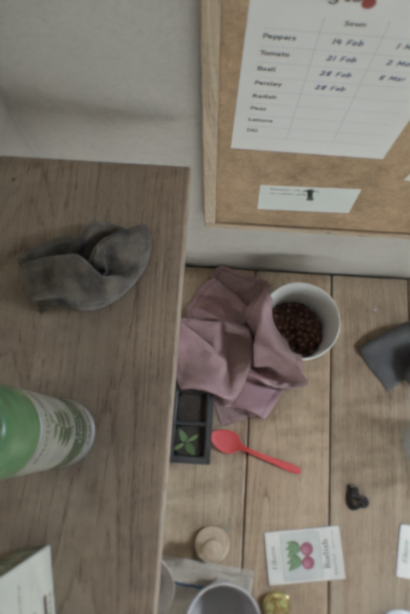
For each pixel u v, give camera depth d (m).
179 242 0.464
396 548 0.831
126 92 0.473
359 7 0.349
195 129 0.524
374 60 0.396
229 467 0.858
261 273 0.938
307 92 0.437
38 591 0.366
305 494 0.849
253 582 0.818
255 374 0.869
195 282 0.933
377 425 0.876
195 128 0.522
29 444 0.273
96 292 0.425
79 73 0.452
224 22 0.370
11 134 0.519
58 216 0.469
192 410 0.841
